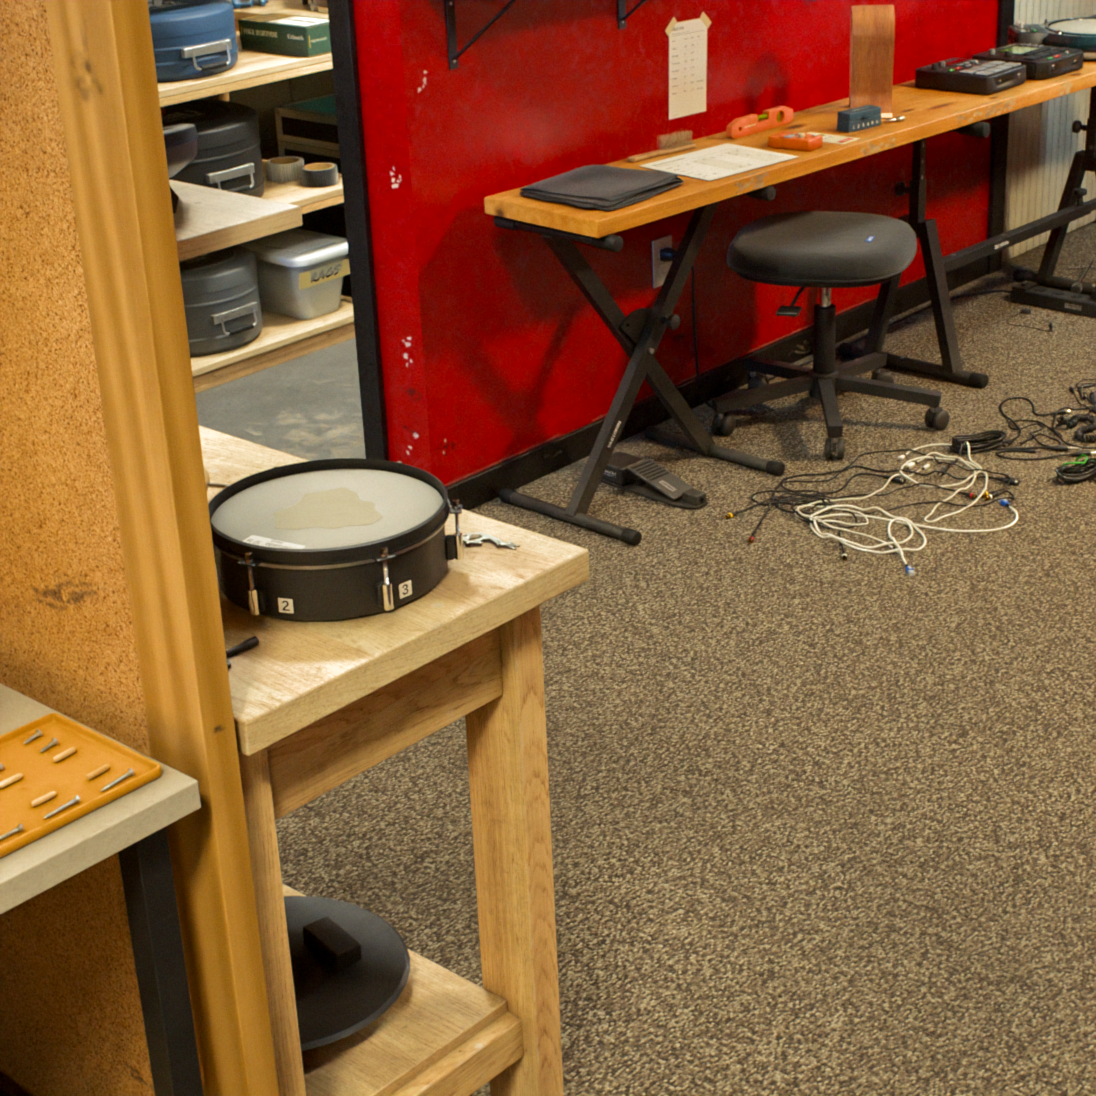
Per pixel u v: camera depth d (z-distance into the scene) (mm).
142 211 1644
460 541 2154
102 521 1846
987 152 5733
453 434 4310
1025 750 3342
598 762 3365
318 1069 2341
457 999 2453
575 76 4325
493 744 2303
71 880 2128
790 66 4910
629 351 4337
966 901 2947
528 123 4249
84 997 2200
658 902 2978
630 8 4407
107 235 1678
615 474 4468
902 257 4493
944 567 4022
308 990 2453
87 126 1645
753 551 4133
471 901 3001
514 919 2387
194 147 1927
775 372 4898
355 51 4006
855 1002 2737
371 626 2053
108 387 1753
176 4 5059
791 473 4519
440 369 4229
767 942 2874
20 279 1804
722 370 4994
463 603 2095
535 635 2241
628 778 3313
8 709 1962
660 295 4329
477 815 2368
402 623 2057
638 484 4468
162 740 1891
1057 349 5236
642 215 4003
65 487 1870
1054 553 4062
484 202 4137
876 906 2945
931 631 3762
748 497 4400
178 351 1708
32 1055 2342
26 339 1830
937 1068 2603
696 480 4504
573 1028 2711
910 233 4618
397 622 2059
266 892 2012
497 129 4182
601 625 3844
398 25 3907
